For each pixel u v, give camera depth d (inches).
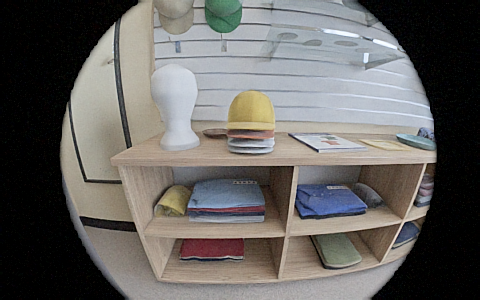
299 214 28.84
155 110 32.94
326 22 27.88
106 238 39.73
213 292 29.79
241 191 29.79
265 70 30.62
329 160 20.44
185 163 19.67
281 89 31.93
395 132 37.06
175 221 27.04
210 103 32.20
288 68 30.66
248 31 28.14
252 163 20.08
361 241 36.89
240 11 26.00
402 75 31.88
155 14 25.97
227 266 31.80
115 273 30.41
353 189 35.06
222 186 31.44
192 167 37.08
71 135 33.29
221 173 37.92
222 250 33.45
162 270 29.36
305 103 33.05
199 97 31.71
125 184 20.95
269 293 29.83
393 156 21.06
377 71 31.20
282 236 25.38
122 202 40.08
